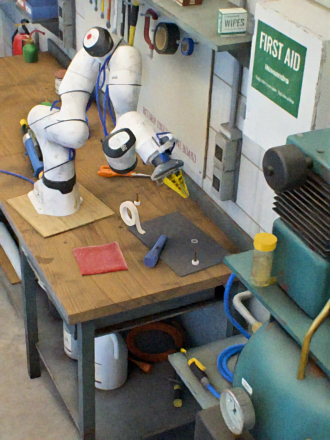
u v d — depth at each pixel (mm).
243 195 2824
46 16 4061
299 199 1680
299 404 1632
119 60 2710
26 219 2988
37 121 2876
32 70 4211
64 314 2584
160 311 2839
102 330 2760
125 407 3145
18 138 3552
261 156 2660
